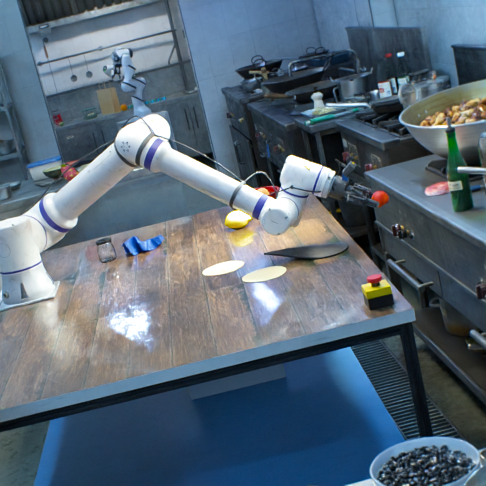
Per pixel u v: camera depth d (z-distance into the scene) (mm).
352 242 3341
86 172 3606
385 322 2590
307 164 3325
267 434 3296
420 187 3587
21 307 3582
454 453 1478
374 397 3371
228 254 3591
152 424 3611
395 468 1484
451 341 3830
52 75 10571
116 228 5103
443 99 3893
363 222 5425
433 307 4236
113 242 4268
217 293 3150
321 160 5196
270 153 6705
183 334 2838
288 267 3238
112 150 3537
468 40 4945
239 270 3348
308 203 4075
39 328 3261
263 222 3257
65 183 5158
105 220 5087
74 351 2933
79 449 3554
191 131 10367
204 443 3348
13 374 2864
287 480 2960
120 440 3543
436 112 3829
